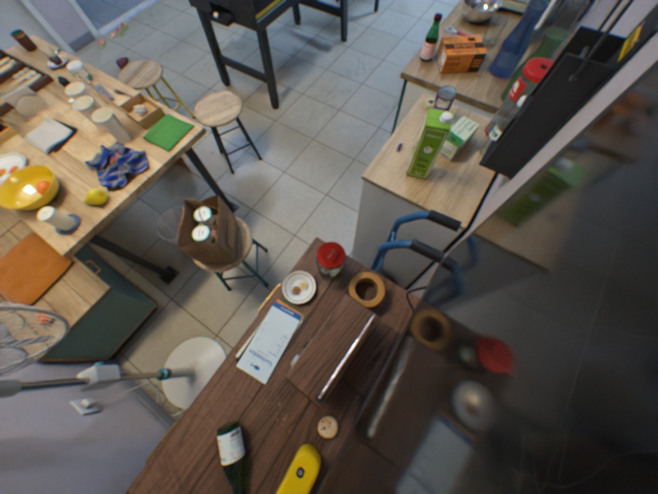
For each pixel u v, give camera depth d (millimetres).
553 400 99
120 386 1408
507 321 161
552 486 82
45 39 2649
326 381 599
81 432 1006
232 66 2274
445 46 1090
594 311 104
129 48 2809
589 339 99
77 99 1179
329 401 709
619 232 116
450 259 435
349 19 2871
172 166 2144
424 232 1000
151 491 646
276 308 808
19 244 1358
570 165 203
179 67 2649
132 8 3123
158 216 1959
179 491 644
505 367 137
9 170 1195
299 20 2843
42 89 1426
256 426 692
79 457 913
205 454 672
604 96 438
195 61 2679
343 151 2141
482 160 734
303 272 839
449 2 2930
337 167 2079
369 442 285
